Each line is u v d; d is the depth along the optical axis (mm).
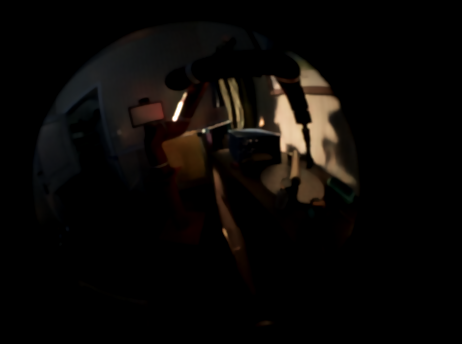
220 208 746
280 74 126
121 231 1219
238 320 294
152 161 767
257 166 394
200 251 908
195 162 1129
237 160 419
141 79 925
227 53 150
